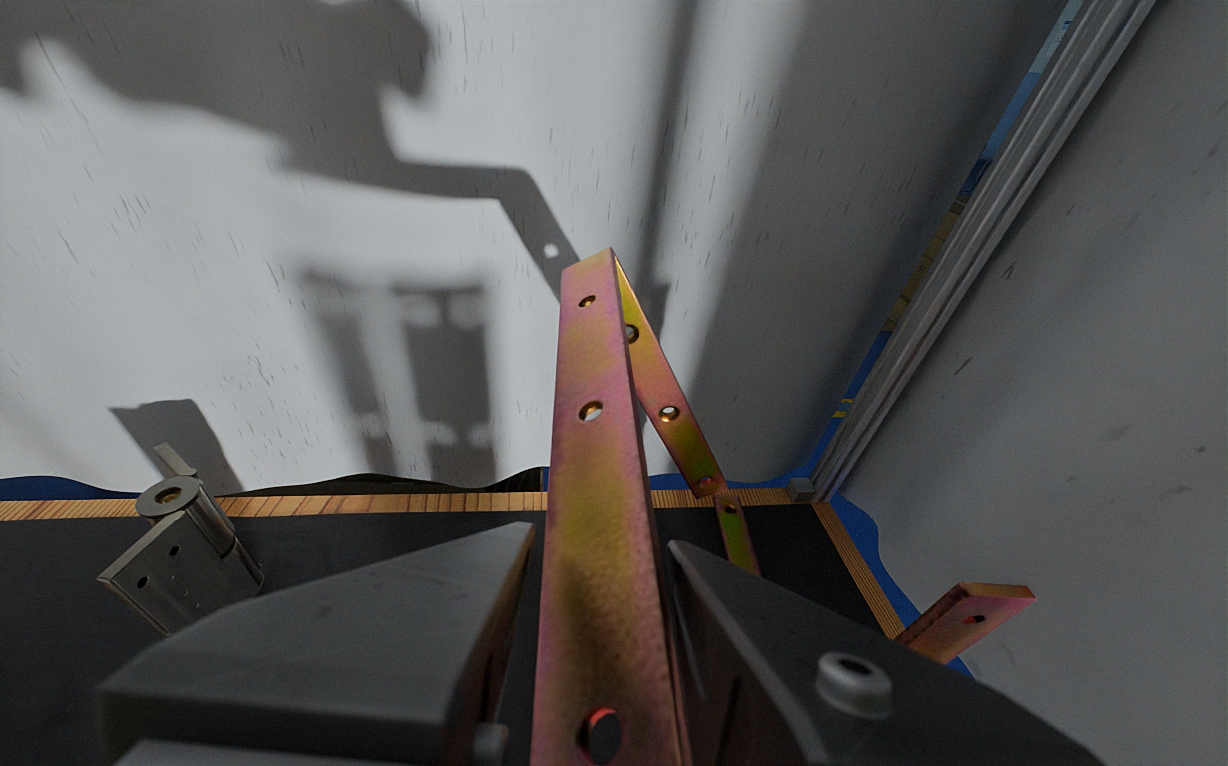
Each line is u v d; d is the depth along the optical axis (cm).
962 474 32.7
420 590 5.4
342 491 71.9
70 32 21.2
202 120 24.0
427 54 22.3
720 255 32.1
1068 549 26.9
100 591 31.9
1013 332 30.8
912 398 37.5
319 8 20.7
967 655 33.5
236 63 22.4
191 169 25.2
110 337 29.3
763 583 7.4
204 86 23.1
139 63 22.2
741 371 37.6
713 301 34.3
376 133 23.9
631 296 22.2
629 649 7.7
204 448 35.9
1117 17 21.6
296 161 24.9
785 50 24.8
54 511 36.4
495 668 5.5
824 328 34.7
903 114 25.9
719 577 7.4
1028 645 29.4
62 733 25.8
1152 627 23.1
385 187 25.6
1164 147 23.4
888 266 33.4
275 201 26.7
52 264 26.2
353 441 39.7
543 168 27.4
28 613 30.4
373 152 24.4
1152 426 22.9
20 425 34.8
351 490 71.7
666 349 36.5
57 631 29.8
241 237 27.8
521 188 28.1
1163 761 21.7
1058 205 27.3
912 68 24.5
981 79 26.3
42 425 33.7
